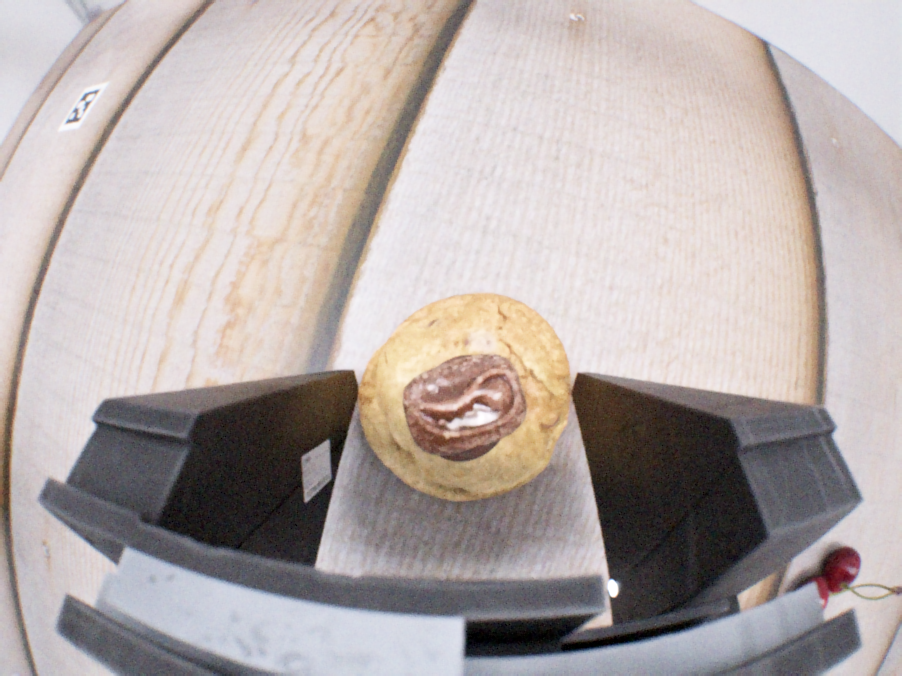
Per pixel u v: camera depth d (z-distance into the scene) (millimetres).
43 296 167
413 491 144
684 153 169
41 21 177
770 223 161
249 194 170
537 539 139
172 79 195
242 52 194
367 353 154
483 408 118
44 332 162
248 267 162
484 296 146
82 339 160
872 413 139
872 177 170
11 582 126
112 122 192
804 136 175
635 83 179
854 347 147
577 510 140
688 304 154
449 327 139
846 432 138
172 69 198
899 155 178
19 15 136
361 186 168
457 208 164
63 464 146
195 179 174
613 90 177
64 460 147
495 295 147
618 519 88
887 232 161
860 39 123
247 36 198
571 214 163
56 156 193
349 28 192
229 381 153
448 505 142
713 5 193
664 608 57
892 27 84
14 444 148
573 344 152
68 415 152
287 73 186
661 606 58
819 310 152
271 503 73
